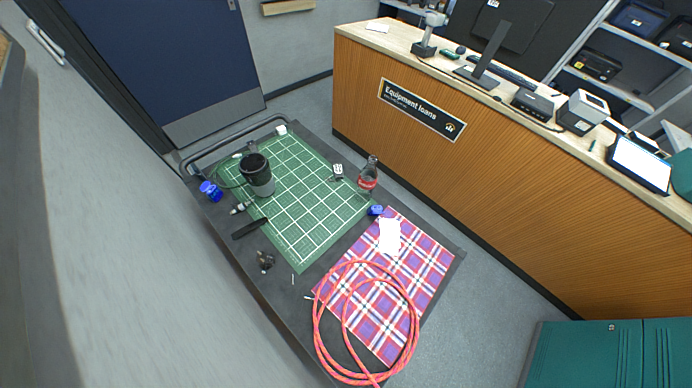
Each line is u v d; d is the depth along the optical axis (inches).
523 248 45.45
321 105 86.74
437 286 18.43
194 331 8.83
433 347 41.40
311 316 16.16
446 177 50.33
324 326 15.85
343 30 44.81
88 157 10.50
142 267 8.74
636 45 55.84
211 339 9.55
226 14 50.58
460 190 49.52
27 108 7.67
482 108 34.89
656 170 24.56
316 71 94.91
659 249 26.08
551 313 47.04
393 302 17.33
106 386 4.04
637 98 55.67
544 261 43.10
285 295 16.85
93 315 5.02
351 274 18.37
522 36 27.66
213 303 12.79
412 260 19.65
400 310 17.01
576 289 40.70
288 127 28.90
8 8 10.82
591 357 29.57
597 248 33.17
